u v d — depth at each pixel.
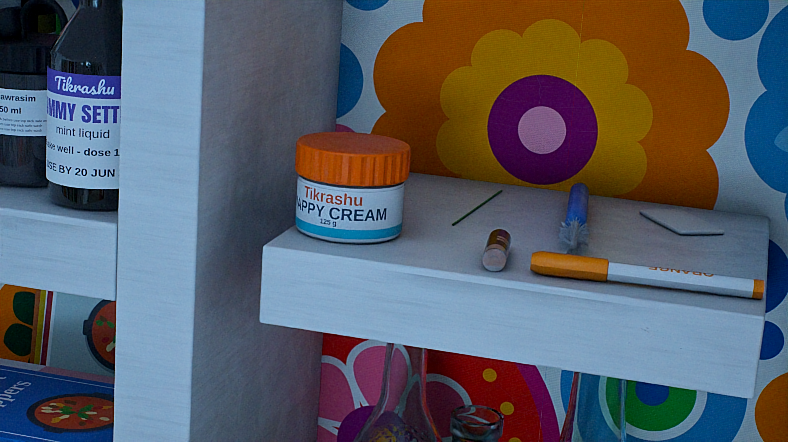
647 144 1.047
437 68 1.076
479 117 1.076
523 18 1.050
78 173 0.881
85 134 0.874
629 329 0.815
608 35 1.037
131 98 0.842
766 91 1.016
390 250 0.874
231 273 0.921
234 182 0.904
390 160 0.872
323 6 1.036
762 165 1.029
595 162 1.060
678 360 0.812
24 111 0.920
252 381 0.991
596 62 1.043
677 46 1.026
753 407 1.071
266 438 1.039
